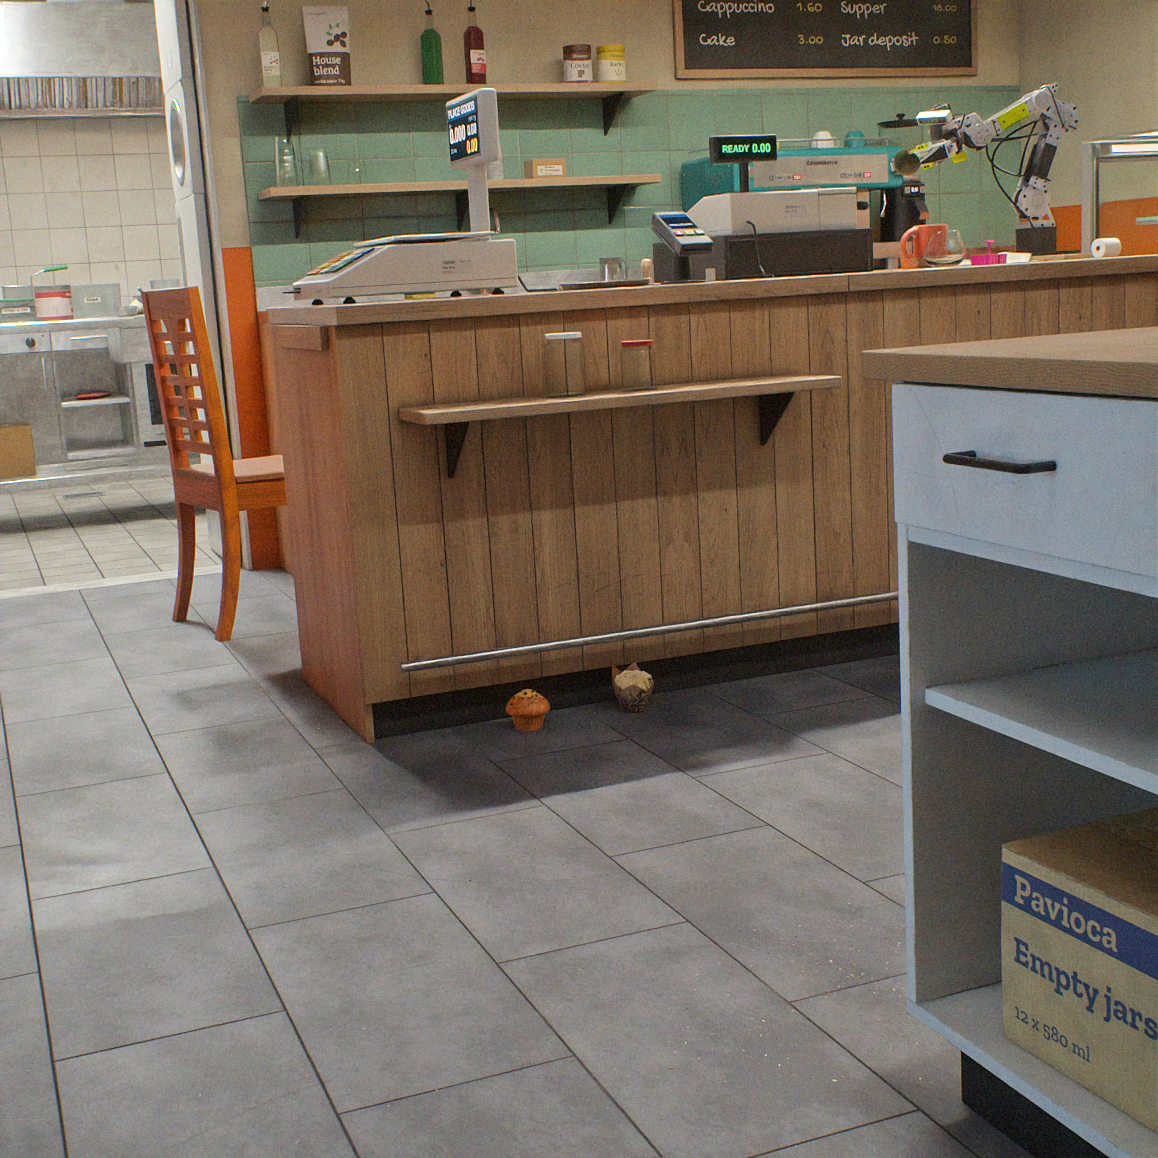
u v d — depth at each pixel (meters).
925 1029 1.949
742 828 2.688
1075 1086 1.589
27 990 2.213
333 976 2.200
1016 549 1.515
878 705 3.386
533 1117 1.797
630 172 5.841
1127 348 1.449
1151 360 1.279
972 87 6.330
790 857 2.543
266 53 5.161
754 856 2.557
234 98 5.289
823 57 6.051
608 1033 1.987
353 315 3.130
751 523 3.568
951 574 1.717
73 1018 2.117
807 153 5.568
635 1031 1.988
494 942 2.282
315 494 3.511
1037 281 3.760
